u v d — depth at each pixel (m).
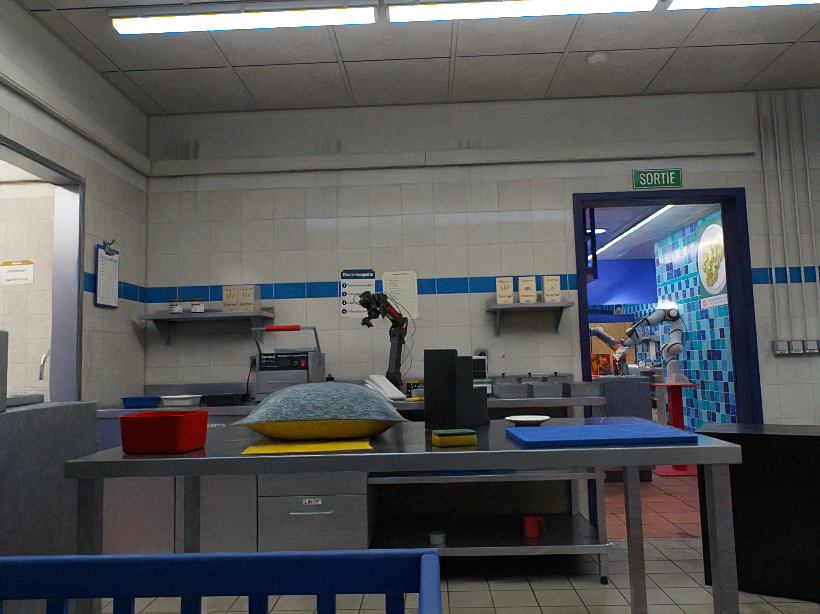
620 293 9.362
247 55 3.255
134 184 3.782
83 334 3.173
